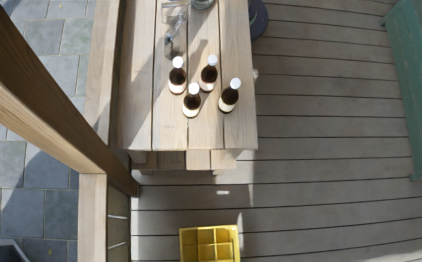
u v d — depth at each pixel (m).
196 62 1.305
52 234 1.856
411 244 2.099
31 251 1.809
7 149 1.945
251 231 2.005
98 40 1.162
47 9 2.233
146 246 1.909
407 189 2.199
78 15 2.245
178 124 1.231
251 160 2.135
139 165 1.632
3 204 1.856
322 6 2.512
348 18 2.516
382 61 2.451
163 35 1.319
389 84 2.403
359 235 2.075
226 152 1.507
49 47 2.157
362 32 2.498
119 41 1.471
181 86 1.181
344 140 2.235
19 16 2.191
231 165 1.686
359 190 2.154
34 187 1.910
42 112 0.510
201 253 1.925
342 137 2.253
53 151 0.727
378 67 2.430
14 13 2.193
